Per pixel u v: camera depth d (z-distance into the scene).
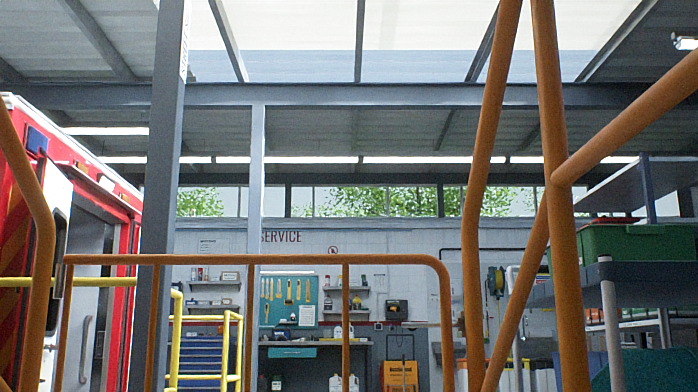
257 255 1.449
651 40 5.551
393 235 8.809
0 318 3.022
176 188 2.819
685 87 0.518
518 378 1.982
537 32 0.887
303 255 1.449
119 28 5.367
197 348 7.926
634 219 4.551
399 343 8.441
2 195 3.043
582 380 0.763
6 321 3.076
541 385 6.166
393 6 5.038
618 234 1.669
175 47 2.896
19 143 1.270
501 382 6.197
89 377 4.523
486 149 1.265
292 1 4.926
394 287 8.628
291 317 8.432
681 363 1.415
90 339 4.589
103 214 4.496
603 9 5.060
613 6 5.049
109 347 4.597
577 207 4.975
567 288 0.791
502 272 8.400
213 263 1.447
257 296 5.526
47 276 1.395
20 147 1.275
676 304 1.903
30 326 1.358
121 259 1.442
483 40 5.531
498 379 1.195
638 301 1.792
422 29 5.355
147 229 2.682
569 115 7.288
